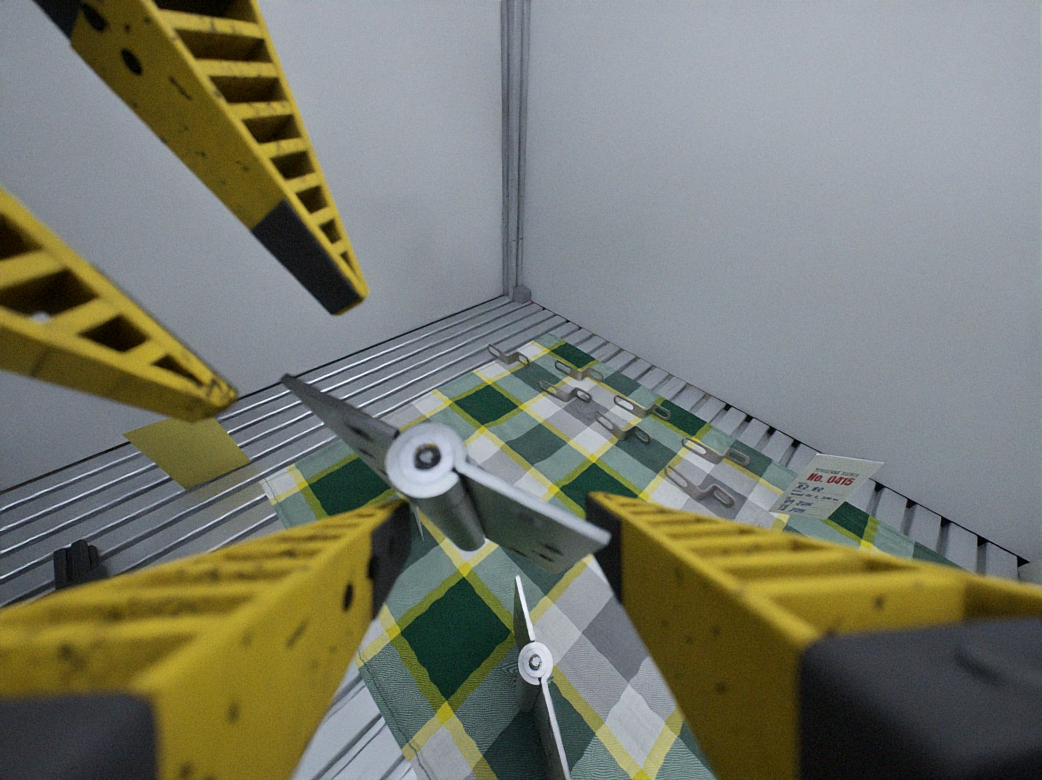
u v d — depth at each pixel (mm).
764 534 69
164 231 382
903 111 314
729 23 366
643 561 72
